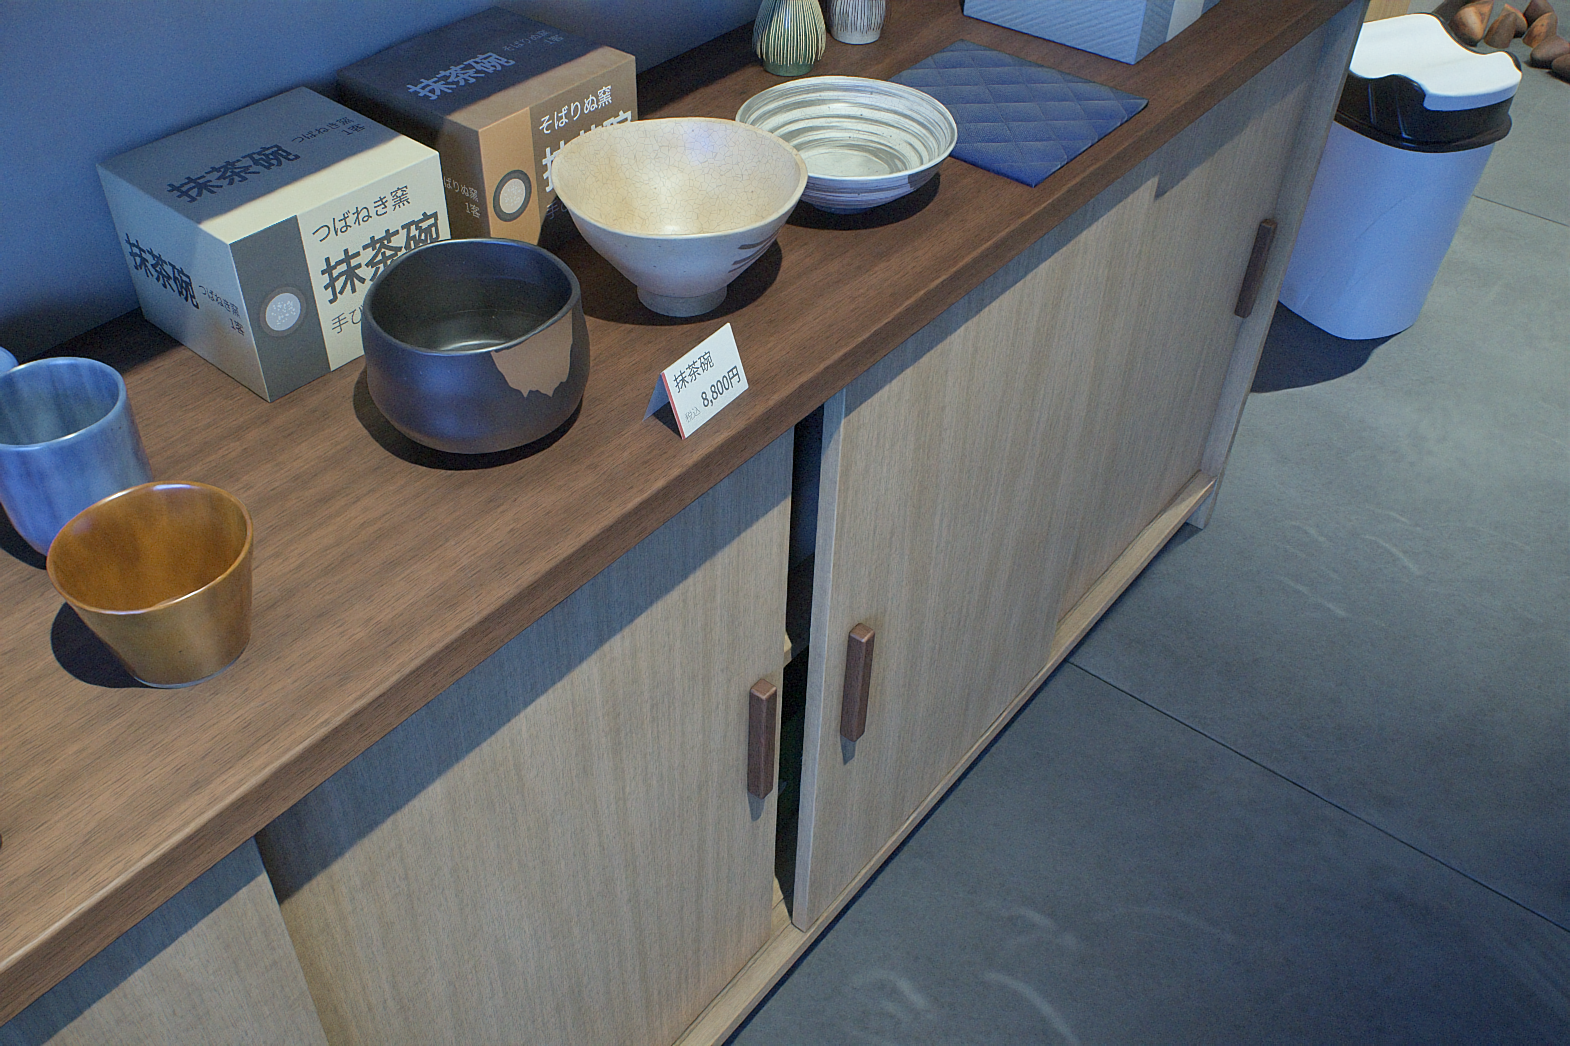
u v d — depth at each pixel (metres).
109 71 0.764
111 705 0.611
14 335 0.787
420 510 0.711
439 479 0.730
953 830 1.497
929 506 1.085
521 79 0.858
